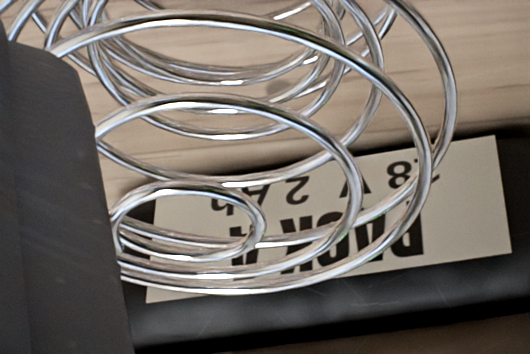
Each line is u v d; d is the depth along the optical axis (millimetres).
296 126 85
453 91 92
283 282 108
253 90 151
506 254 140
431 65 147
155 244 98
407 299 143
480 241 141
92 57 105
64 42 81
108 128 86
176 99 83
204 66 131
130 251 157
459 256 141
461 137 158
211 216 156
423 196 95
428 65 147
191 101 83
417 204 96
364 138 159
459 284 141
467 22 140
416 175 103
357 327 146
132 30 80
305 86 111
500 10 138
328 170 156
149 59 116
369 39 95
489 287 140
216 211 157
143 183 168
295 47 144
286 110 85
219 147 161
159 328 150
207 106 83
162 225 158
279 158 162
